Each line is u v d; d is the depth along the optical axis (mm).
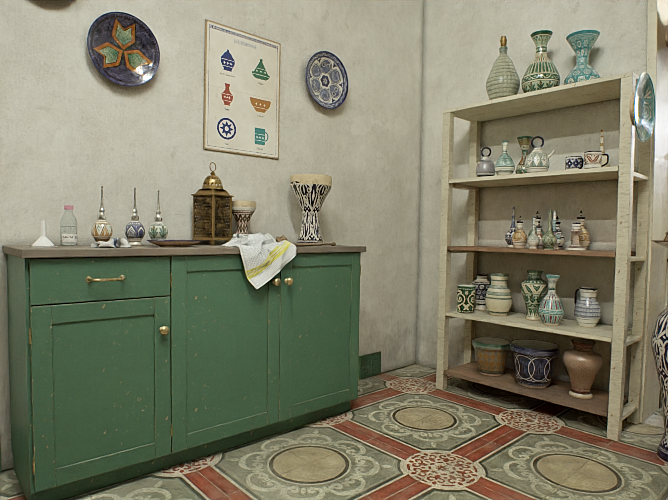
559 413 2480
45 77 1810
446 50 3193
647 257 2307
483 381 2643
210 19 2259
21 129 1765
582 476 1815
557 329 2337
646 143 2286
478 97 3021
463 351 3131
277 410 2113
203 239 2145
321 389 2291
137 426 1705
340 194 2867
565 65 2613
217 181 2164
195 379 1851
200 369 1864
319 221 2526
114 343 1642
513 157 2854
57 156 1852
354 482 1765
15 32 1734
